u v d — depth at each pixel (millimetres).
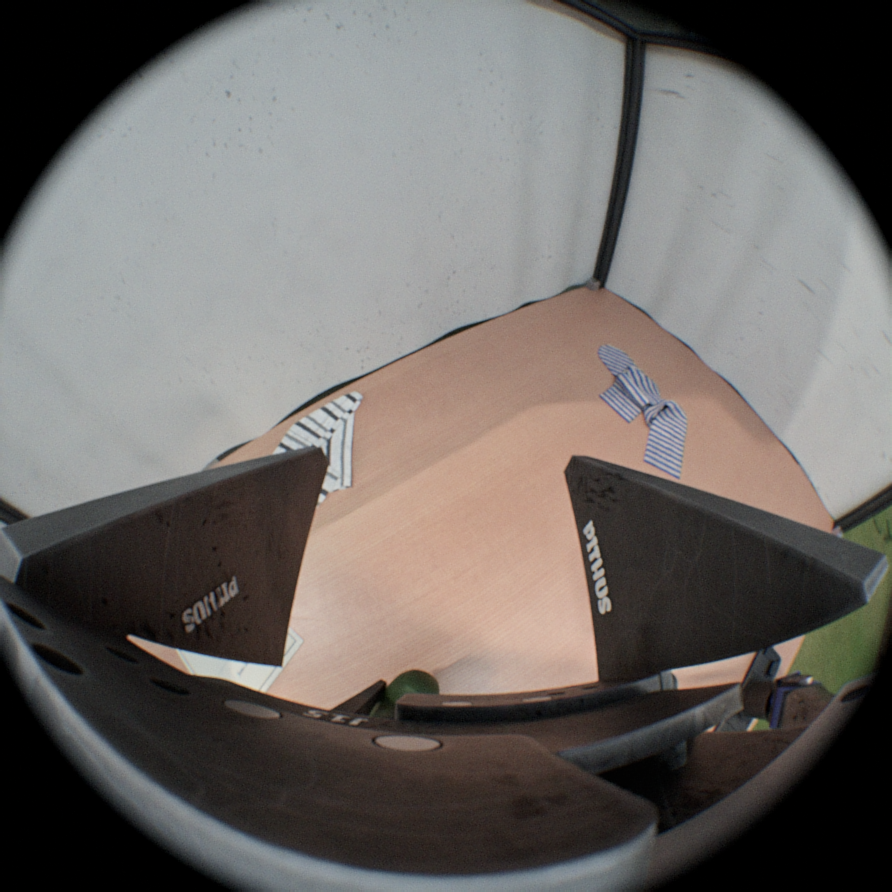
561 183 425
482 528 403
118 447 335
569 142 349
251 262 311
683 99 179
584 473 91
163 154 125
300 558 83
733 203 271
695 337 546
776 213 201
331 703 287
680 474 413
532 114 287
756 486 378
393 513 423
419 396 531
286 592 72
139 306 233
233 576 50
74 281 141
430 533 405
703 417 466
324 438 491
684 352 563
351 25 93
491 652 318
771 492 366
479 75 207
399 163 296
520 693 55
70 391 214
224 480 50
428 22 114
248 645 51
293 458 81
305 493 89
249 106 140
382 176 301
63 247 100
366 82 176
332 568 386
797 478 366
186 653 306
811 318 247
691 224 388
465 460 459
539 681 292
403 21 106
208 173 184
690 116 203
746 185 220
